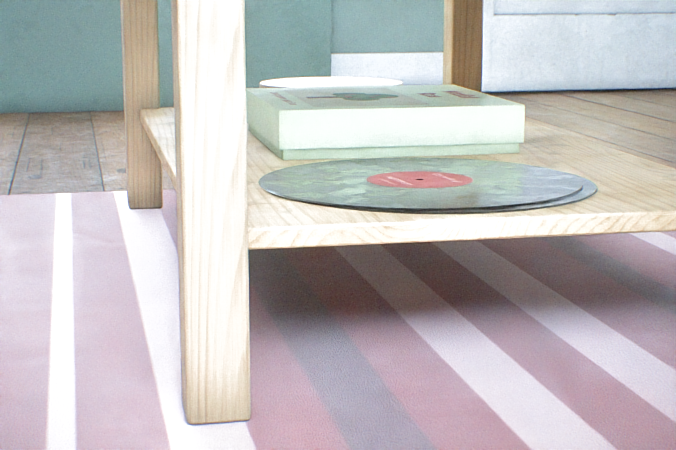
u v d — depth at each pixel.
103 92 3.325
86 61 3.301
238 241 0.979
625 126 2.997
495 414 1.026
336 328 1.275
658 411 1.033
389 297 1.396
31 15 3.253
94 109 3.328
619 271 1.516
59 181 2.215
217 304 0.985
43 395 1.074
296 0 3.380
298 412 1.031
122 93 3.335
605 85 3.836
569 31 3.782
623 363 1.159
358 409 1.038
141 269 1.529
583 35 3.793
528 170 1.275
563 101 3.578
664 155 2.521
